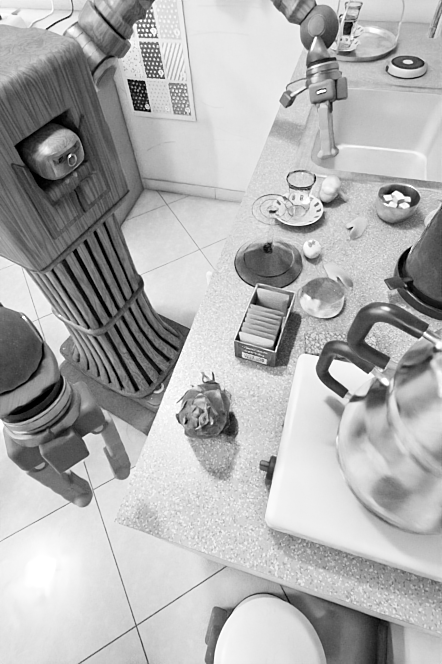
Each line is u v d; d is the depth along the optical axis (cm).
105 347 119.9
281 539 48.6
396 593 44.8
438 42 126.6
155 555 126.1
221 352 64.5
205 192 226.0
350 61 122.1
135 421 138.8
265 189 88.4
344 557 47.1
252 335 58.2
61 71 68.2
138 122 201.6
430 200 83.0
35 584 123.5
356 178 88.1
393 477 35.3
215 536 49.2
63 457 34.3
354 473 40.6
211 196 227.2
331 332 65.5
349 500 44.5
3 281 199.9
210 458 54.7
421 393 29.6
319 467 46.7
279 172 91.7
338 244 77.1
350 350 40.6
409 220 79.9
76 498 42.3
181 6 152.6
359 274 72.4
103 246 98.7
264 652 81.3
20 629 117.1
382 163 119.1
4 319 29.1
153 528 50.1
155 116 195.1
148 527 50.2
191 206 225.4
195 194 229.4
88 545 128.9
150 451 55.8
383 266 73.2
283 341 65.0
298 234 79.4
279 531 49.1
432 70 116.0
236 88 173.3
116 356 124.7
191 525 50.0
